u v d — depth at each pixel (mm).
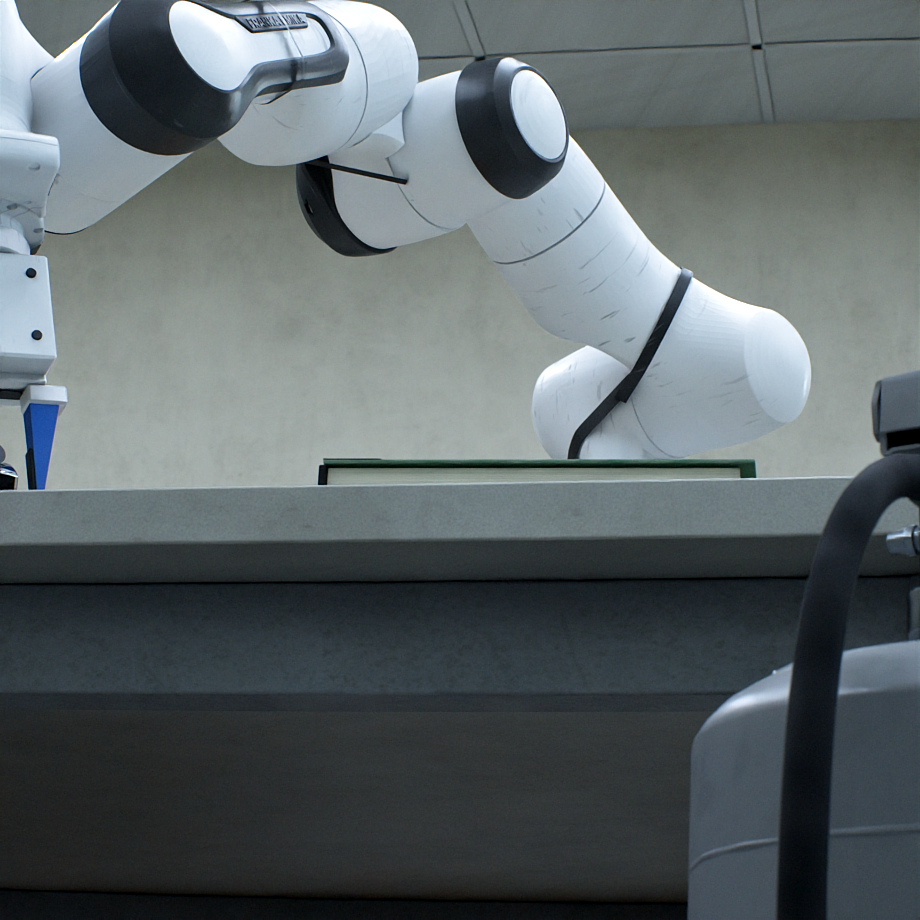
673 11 5287
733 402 1949
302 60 1541
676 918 2199
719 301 1968
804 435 5494
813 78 5539
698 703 1227
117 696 1272
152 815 1915
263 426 5750
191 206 5981
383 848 2002
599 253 1918
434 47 5497
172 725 1605
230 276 5897
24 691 1277
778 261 5644
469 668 1235
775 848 787
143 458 5781
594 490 1184
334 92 1630
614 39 5419
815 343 5561
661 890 2143
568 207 1897
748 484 1171
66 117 1449
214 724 1596
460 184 1780
